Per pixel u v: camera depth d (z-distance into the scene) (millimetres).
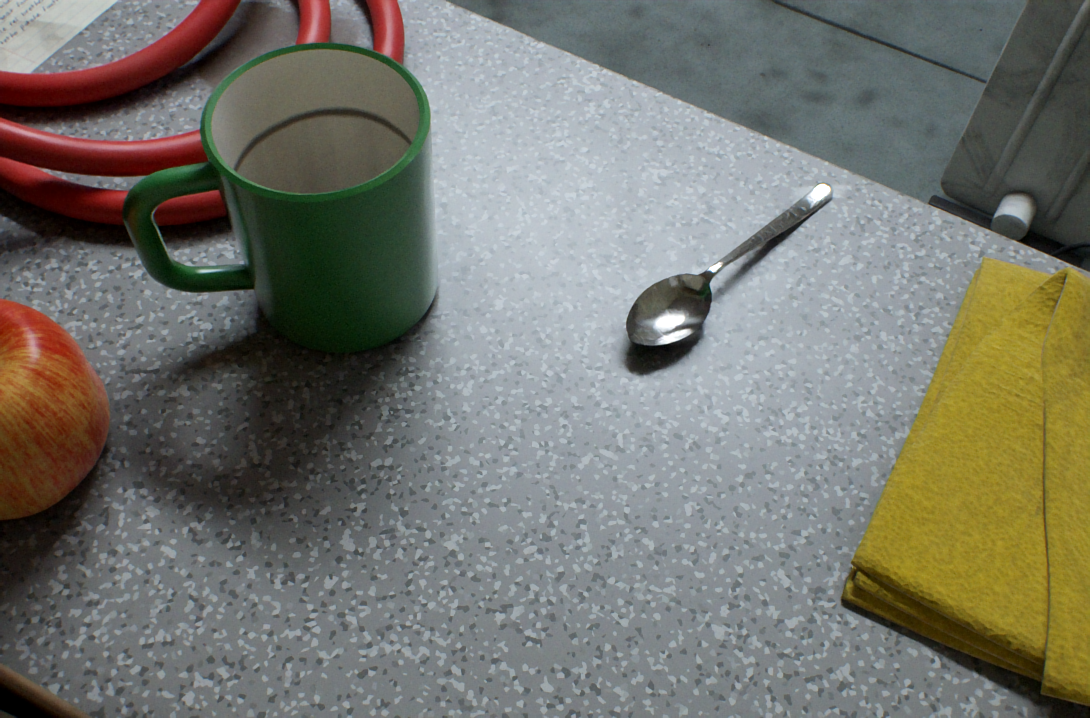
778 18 1984
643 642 380
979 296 462
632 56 1909
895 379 447
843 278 476
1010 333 451
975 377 434
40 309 450
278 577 388
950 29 1985
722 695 370
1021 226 1546
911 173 1774
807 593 393
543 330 454
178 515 400
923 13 2008
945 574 386
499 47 553
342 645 375
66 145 456
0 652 369
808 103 1859
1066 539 394
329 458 416
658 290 459
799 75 1898
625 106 532
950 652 382
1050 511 401
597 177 505
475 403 433
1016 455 415
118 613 379
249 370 437
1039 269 484
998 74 1452
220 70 535
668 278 460
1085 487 408
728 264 462
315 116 430
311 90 419
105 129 510
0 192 485
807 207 496
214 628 377
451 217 487
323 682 368
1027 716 370
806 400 440
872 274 478
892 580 385
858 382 445
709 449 425
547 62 548
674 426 430
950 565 388
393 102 414
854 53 1937
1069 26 1353
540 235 483
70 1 560
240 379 435
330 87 419
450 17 565
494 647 377
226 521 400
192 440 418
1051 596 378
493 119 524
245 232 390
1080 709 372
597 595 389
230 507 403
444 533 400
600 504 410
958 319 463
